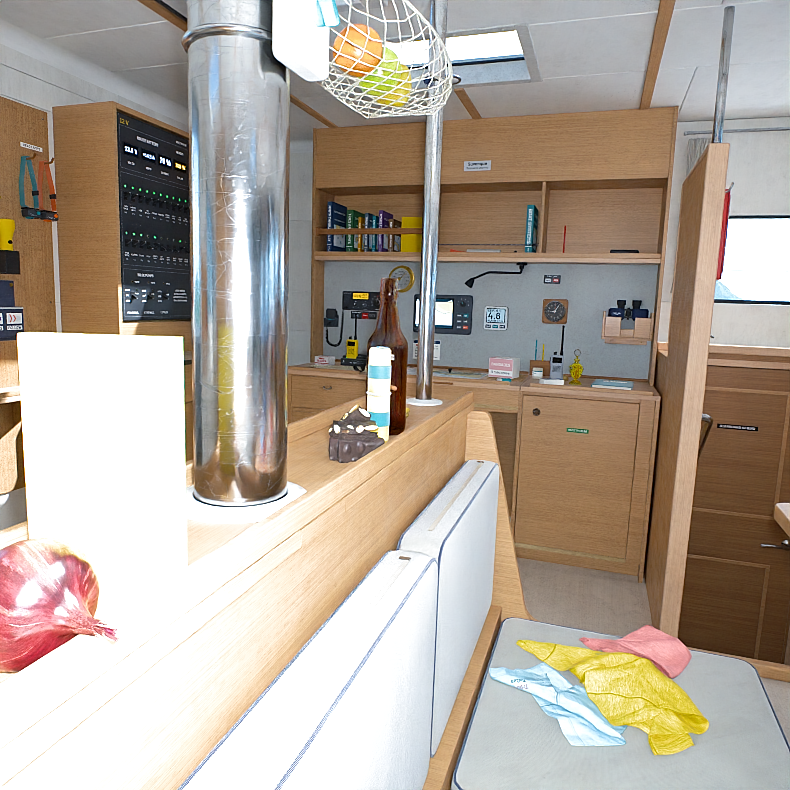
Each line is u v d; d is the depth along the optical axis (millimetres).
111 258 2250
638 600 2417
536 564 2729
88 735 362
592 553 2638
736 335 2887
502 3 1784
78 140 2231
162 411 456
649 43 2017
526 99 2614
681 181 2878
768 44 1988
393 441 855
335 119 2996
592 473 2595
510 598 1417
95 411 459
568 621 2240
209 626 475
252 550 505
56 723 324
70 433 462
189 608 429
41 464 467
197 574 435
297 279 3577
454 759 971
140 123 2301
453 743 976
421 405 1329
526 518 2711
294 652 624
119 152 2214
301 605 632
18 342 454
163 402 455
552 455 2639
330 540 692
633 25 1893
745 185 2796
